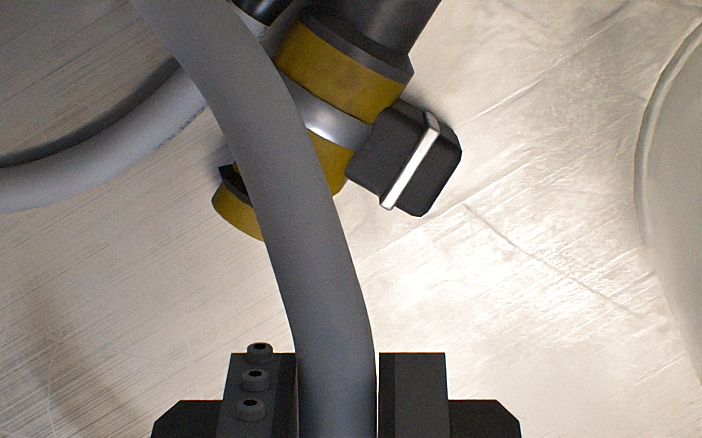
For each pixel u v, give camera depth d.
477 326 0.346
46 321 0.344
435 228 0.341
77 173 0.329
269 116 0.196
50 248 0.341
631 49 0.334
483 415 0.194
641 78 0.336
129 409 0.349
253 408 0.184
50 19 0.332
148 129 0.326
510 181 0.340
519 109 0.337
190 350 0.346
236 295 0.344
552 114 0.337
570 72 0.335
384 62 0.314
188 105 0.325
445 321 0.345
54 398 0.348
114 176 0.331
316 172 0.196
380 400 0.188
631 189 0.340
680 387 0.349
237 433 0.182
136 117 0.327
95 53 0.333
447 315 0.345
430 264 0.343
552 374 0.348
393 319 0.345
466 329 0.346
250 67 0.198
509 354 0.347
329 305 0.192
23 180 0.330
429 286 0.344
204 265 0.342
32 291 0.343
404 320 0.345
